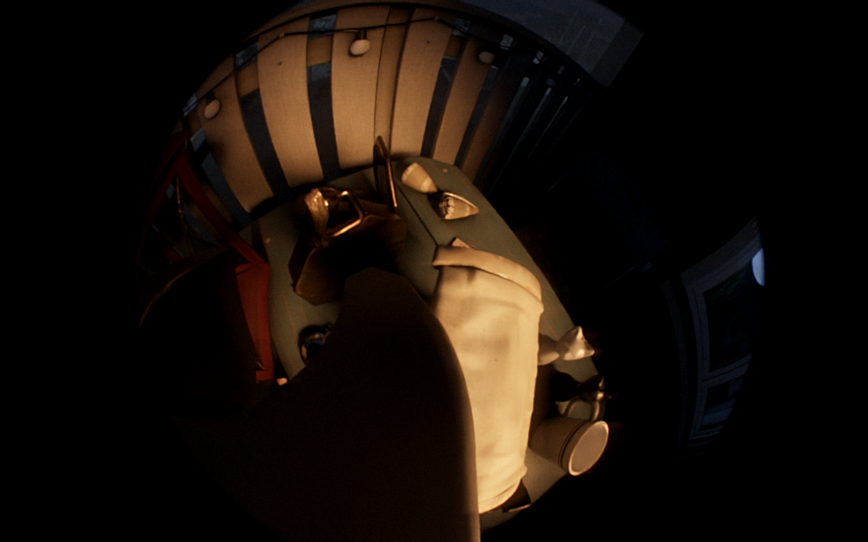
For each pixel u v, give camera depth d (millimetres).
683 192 351
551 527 423
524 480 180
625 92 329
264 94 118
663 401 592
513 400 89
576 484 672
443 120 438
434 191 322
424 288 267
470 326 98
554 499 608
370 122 342
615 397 541
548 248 650
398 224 185
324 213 89
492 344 99
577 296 1203
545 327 288
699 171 210
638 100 306
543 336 242
